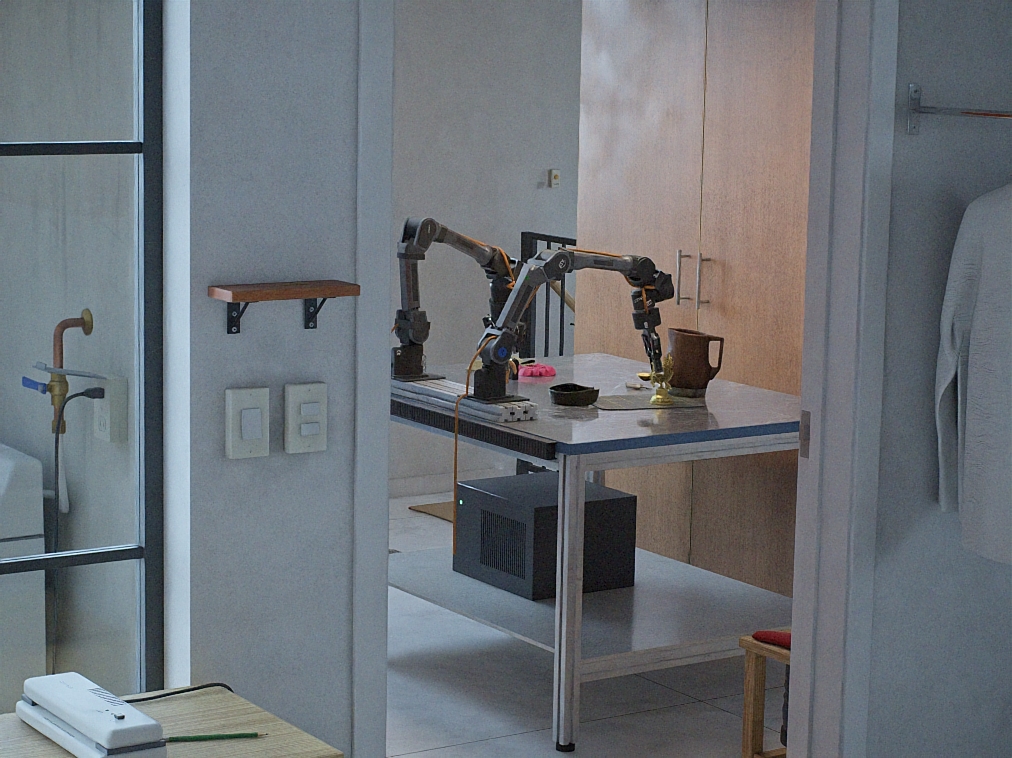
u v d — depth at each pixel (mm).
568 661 5904
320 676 4087
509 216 9152
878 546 4774
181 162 3840
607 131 7502
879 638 4812
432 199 8948
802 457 4816
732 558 7117
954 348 4679
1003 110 4799
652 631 6210
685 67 7145
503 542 6607
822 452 4757
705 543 7223
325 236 3972
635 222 7411
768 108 6834
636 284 6365
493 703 6352
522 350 9198
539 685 6532
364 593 4097
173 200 3874
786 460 6874
